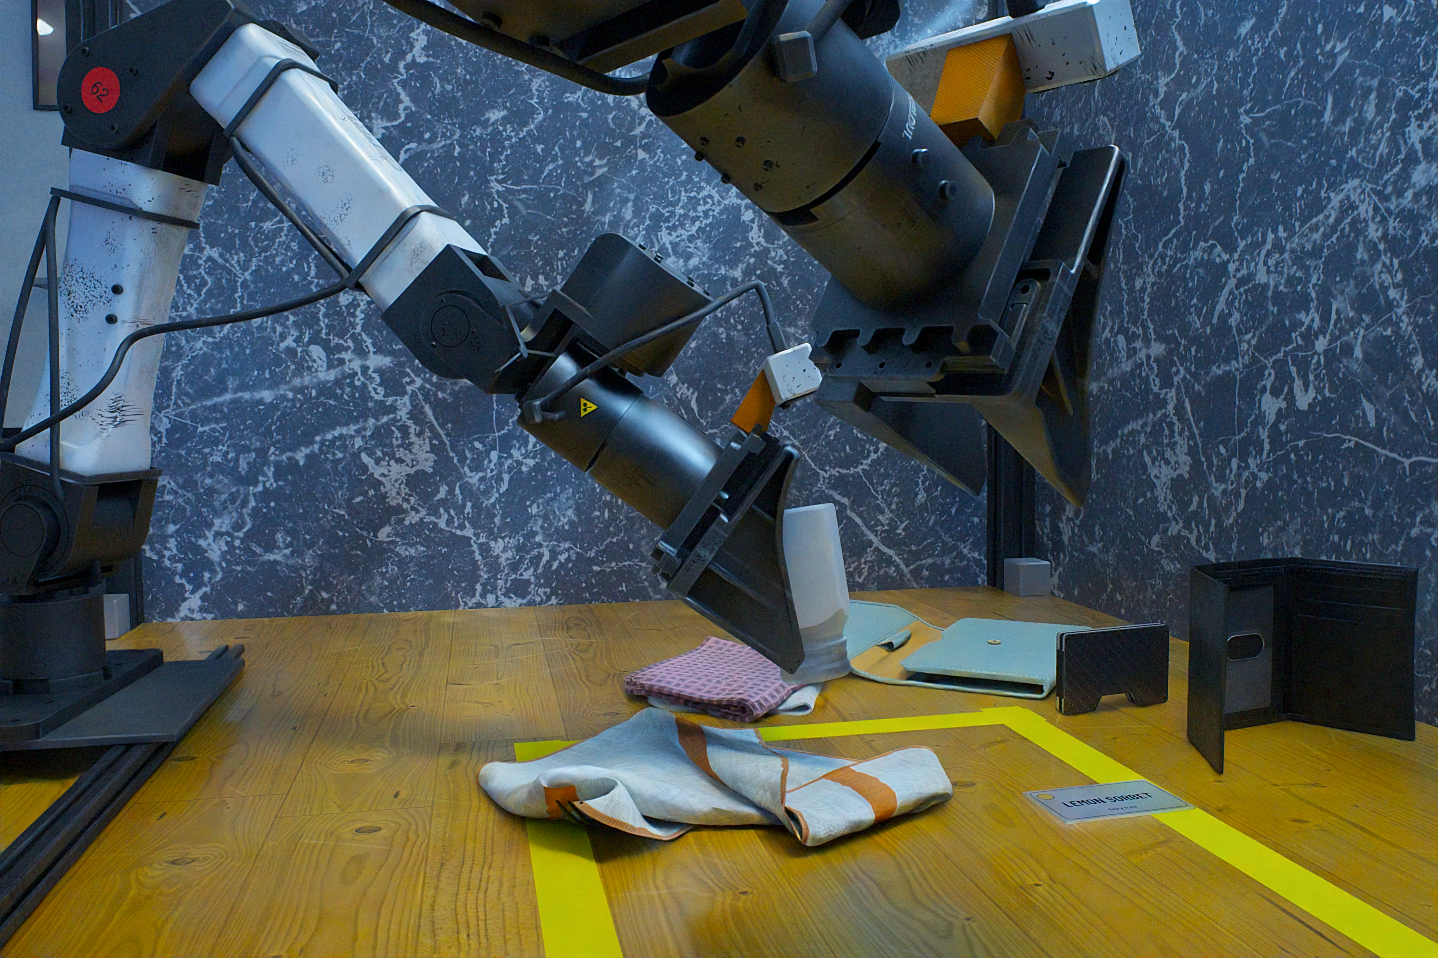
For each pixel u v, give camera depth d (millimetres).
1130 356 1072
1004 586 1260
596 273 623
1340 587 722
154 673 800
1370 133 772
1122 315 1083
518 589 1195
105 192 668
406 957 443
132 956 443
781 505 607
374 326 1150
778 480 621
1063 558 1205
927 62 422
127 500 733
